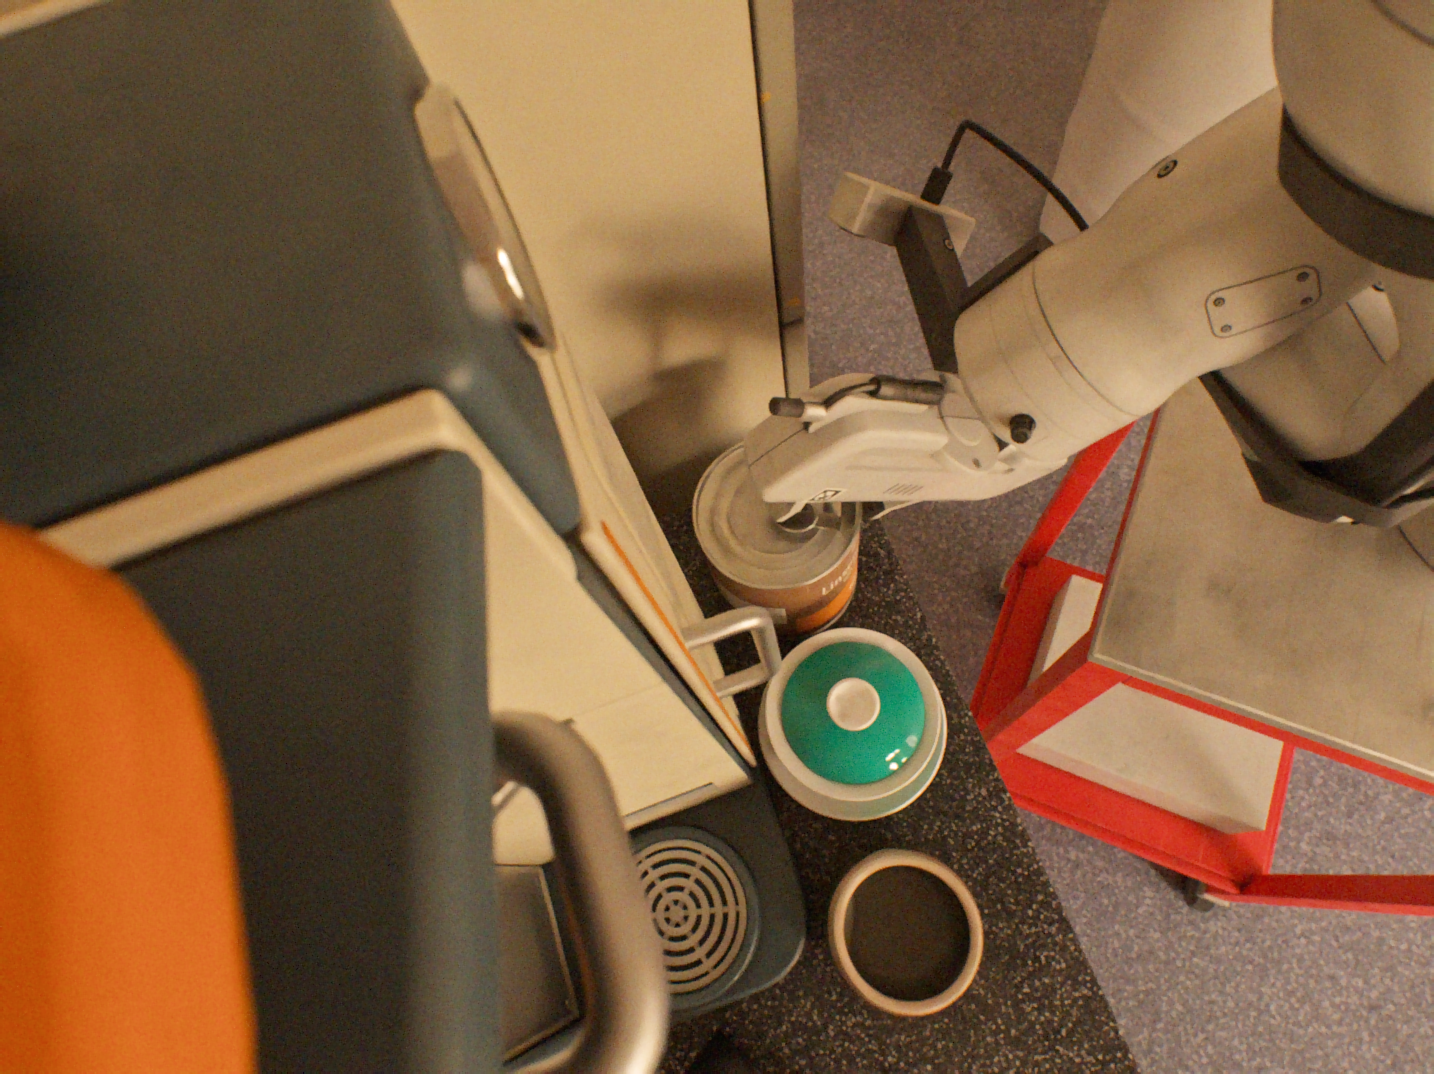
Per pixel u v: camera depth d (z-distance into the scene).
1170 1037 1.241
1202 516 0.559
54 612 0.055
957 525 1.562
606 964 0.110
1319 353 0.361
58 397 0.117
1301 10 0.199
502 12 0.323
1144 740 1.091
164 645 0.060
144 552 0.109
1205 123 1.203
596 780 0.120
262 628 0.101
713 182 0.434
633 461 0.655
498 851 0.429
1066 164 1.508
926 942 0.512
